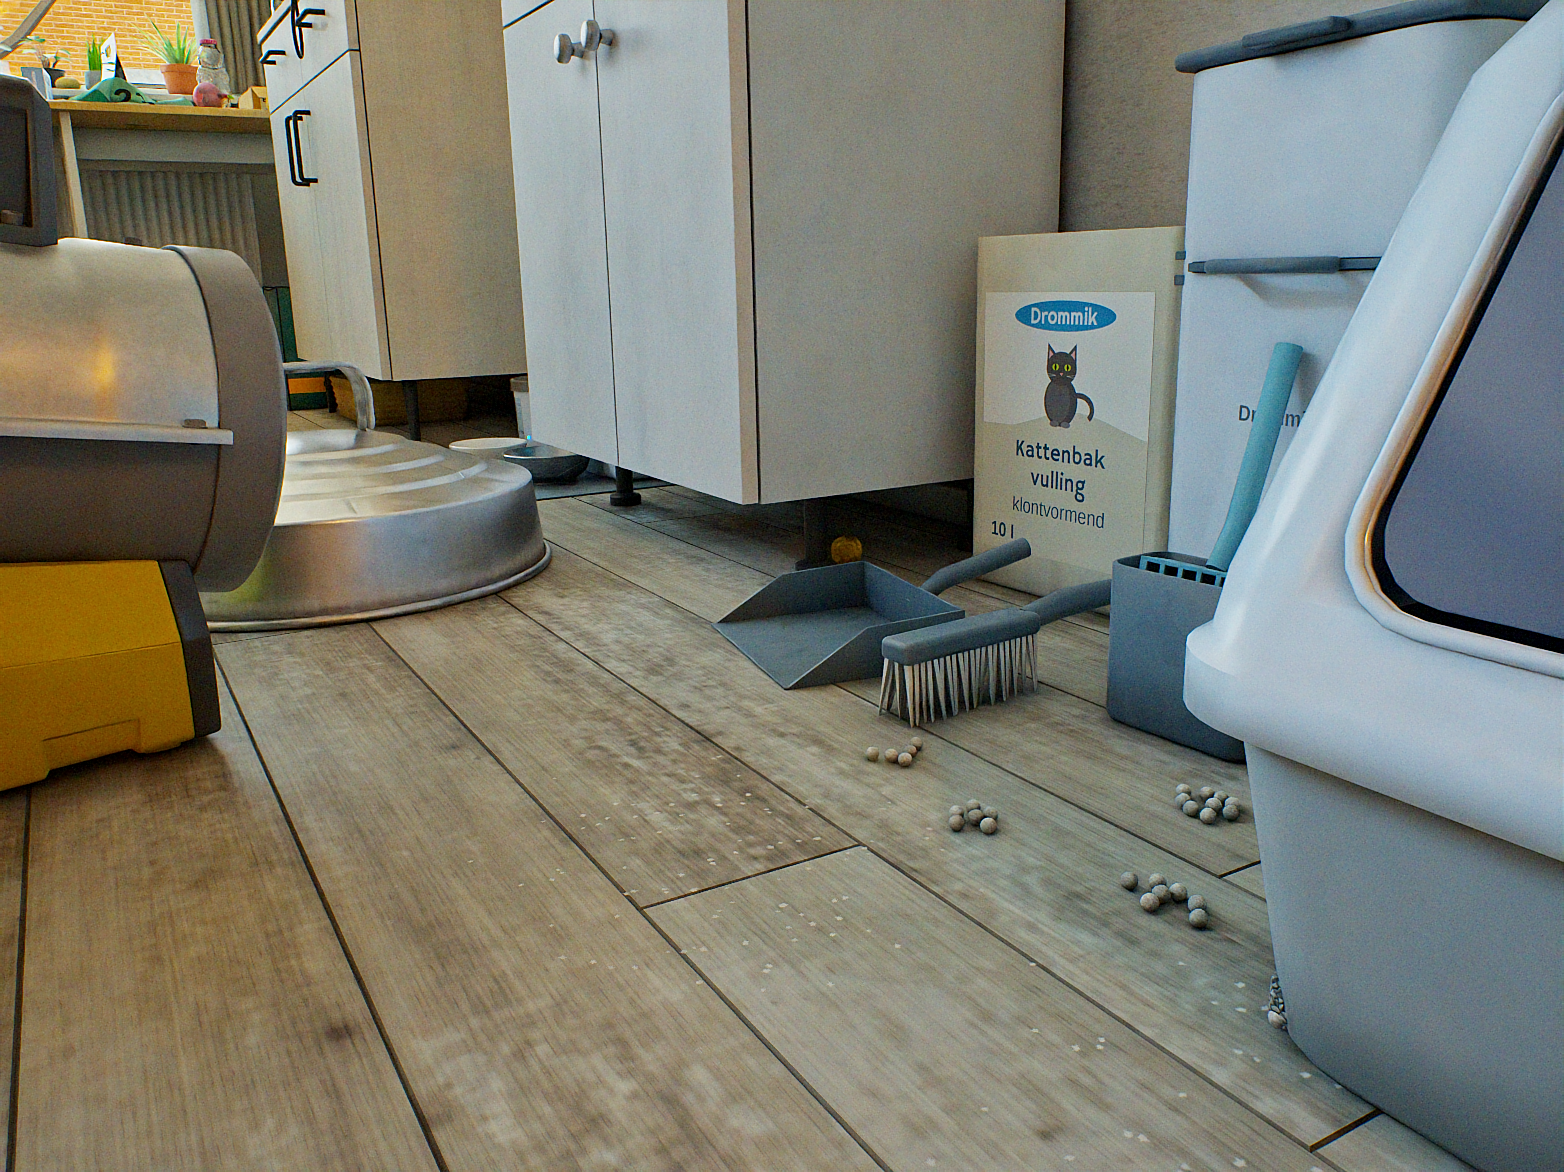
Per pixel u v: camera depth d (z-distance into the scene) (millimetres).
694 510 1618
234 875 639
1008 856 642
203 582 823
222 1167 427
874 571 1095
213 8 3705
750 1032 497
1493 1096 394
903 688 837
